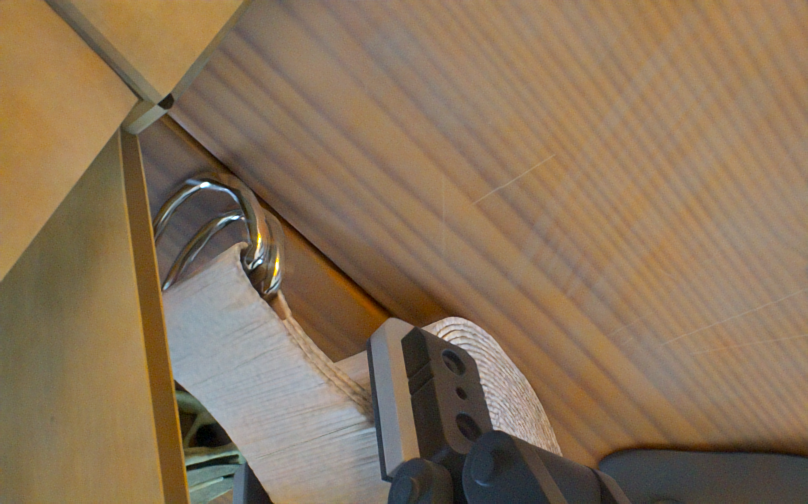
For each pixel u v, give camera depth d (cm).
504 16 15.2
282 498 17.1
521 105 16.4
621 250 18.5
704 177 17.0
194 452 22.5
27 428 8.6
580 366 21.3
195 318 17.1
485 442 11.6
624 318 19.9
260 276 17.1
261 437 17.4
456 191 18.1
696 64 15.4
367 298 20.9
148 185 19.1
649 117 16.2
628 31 15.1
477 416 14.4
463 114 16.7
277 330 16.5
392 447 13.7
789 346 19.8
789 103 15.6
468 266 19.5
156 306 8.2
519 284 19.7
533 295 19.8
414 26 15.6
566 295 19.7
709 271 18.6
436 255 19.4
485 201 18.1
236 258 16.4
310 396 16.4
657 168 17.0
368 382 17.7
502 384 20.3
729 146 16.4
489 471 11.1
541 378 21.8
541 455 11.4
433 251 19.3
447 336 18.6
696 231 17.9
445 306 20.5
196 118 17.7
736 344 20.0
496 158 17.3
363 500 16.1
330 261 20.3
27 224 5.8
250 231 16.6
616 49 15.4
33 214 5.9
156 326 8.0
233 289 16.4
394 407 14.2
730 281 18.7
